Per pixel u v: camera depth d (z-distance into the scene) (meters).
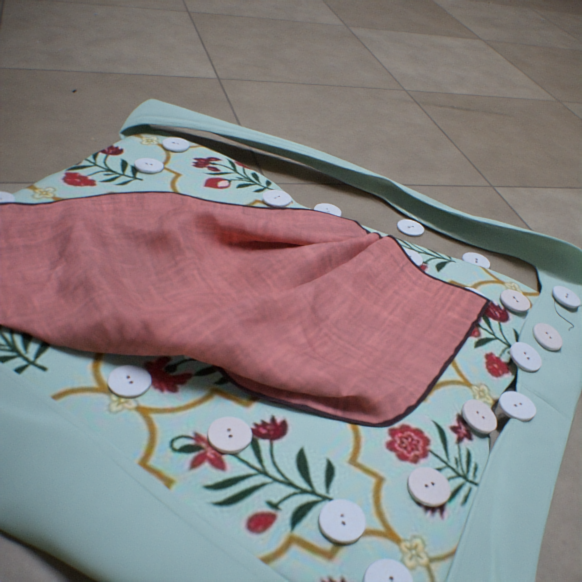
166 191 0.565
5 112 0.662
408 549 0.358
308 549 0.349
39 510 0.328
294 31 1.010
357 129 0.781
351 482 0.381
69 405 0.388
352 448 0.400
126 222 0.522
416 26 1.151
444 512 0.383
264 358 0.406
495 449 0.420
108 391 0.398
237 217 0.519
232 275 0.497
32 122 0.656
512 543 0.377
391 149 0.757
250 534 0.350
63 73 0.754
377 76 0.927
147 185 0.578
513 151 0.817
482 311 0.521
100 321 0.404
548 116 0.934
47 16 0.880
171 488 0.362
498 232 0.635
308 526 0.356
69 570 0.329
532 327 0.520
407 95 0.893
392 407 0.422
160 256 0.490
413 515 0.374
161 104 0.658
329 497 0.371
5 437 0.348
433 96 0.908
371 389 0.416
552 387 0.481
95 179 0.572
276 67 0.883
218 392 0.413
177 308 0.446
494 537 0.377
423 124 0.828
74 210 0.511
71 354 0.414
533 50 1.175
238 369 0.402
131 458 0.371
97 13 0.913
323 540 0.352
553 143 0.862
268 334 0.427
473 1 1.370
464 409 0.436
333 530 0.352
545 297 0.557
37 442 0.345
